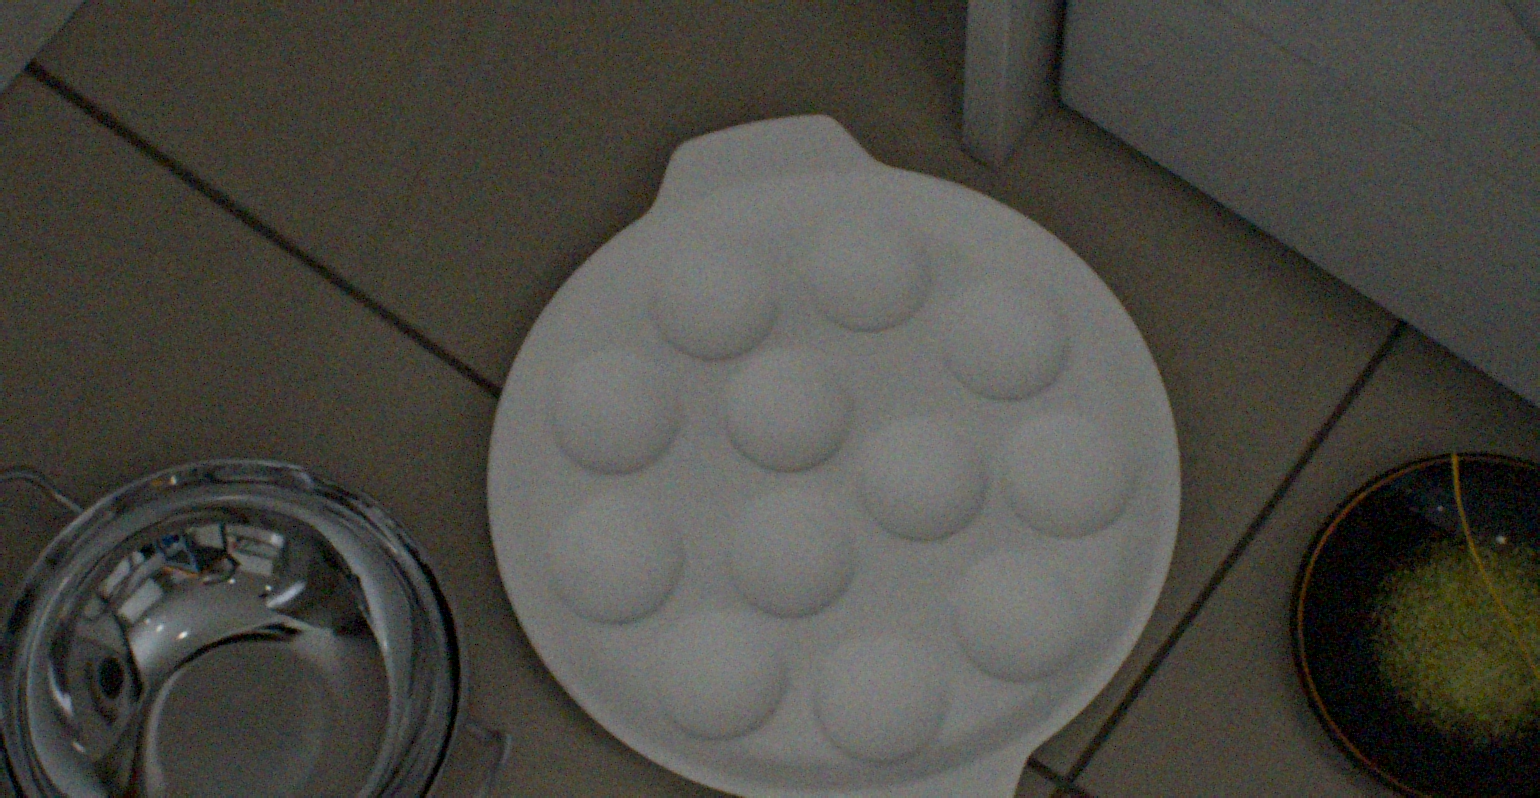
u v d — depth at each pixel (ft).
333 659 3.764
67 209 3.992
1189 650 3.750
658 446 3.808
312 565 3.767
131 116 4.034
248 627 3.782
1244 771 3.695
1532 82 3.279
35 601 3.678
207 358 3.914
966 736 3.648
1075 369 3.813
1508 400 3.856
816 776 3.625
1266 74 3.604
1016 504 3.769
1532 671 3.700
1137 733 3.715
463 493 3.844
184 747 3.732
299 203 3.985
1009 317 3.869
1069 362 3.817
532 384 3.800
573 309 3.833
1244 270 3.926
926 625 3.701
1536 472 3.741
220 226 3.979
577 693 3.651
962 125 3.936
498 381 3.893
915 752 3.653
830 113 4.015
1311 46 3.489
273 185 3.995
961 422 3.791
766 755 3.646
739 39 4.055
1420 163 3.544
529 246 3.957
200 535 3.761
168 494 3.724
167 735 3.738
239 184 3.996
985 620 3.734
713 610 3.714
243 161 4.008
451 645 3.650
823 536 3.770
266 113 4.032
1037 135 3.998
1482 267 3.628
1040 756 3.709
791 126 3.898
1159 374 3.780
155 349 3.920
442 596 3.651
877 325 3.859
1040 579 3.737
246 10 4.086
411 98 4.035
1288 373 3.875
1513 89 3.310
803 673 3.683
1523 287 3.605
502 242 3.960
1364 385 3.869
